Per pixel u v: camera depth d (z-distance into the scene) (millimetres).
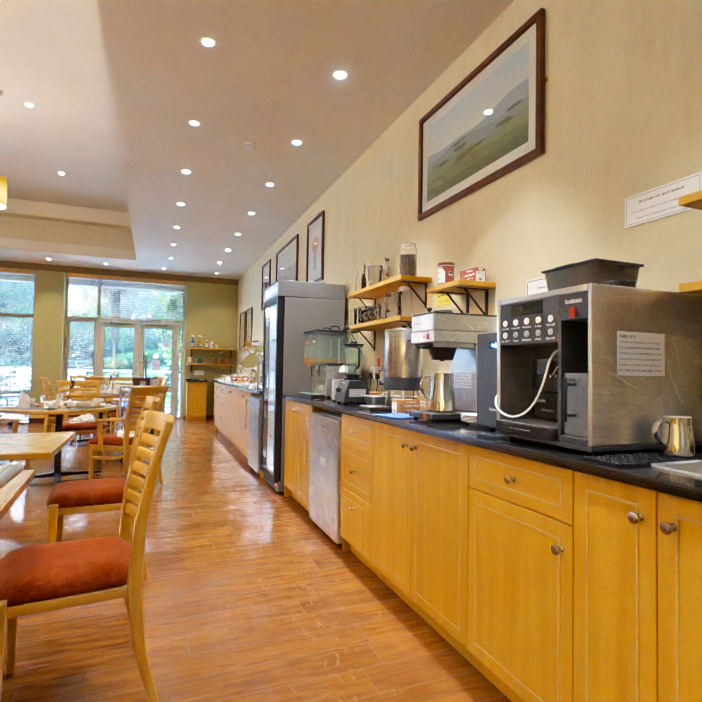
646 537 1196
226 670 1868
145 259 9208
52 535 2457
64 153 6768
